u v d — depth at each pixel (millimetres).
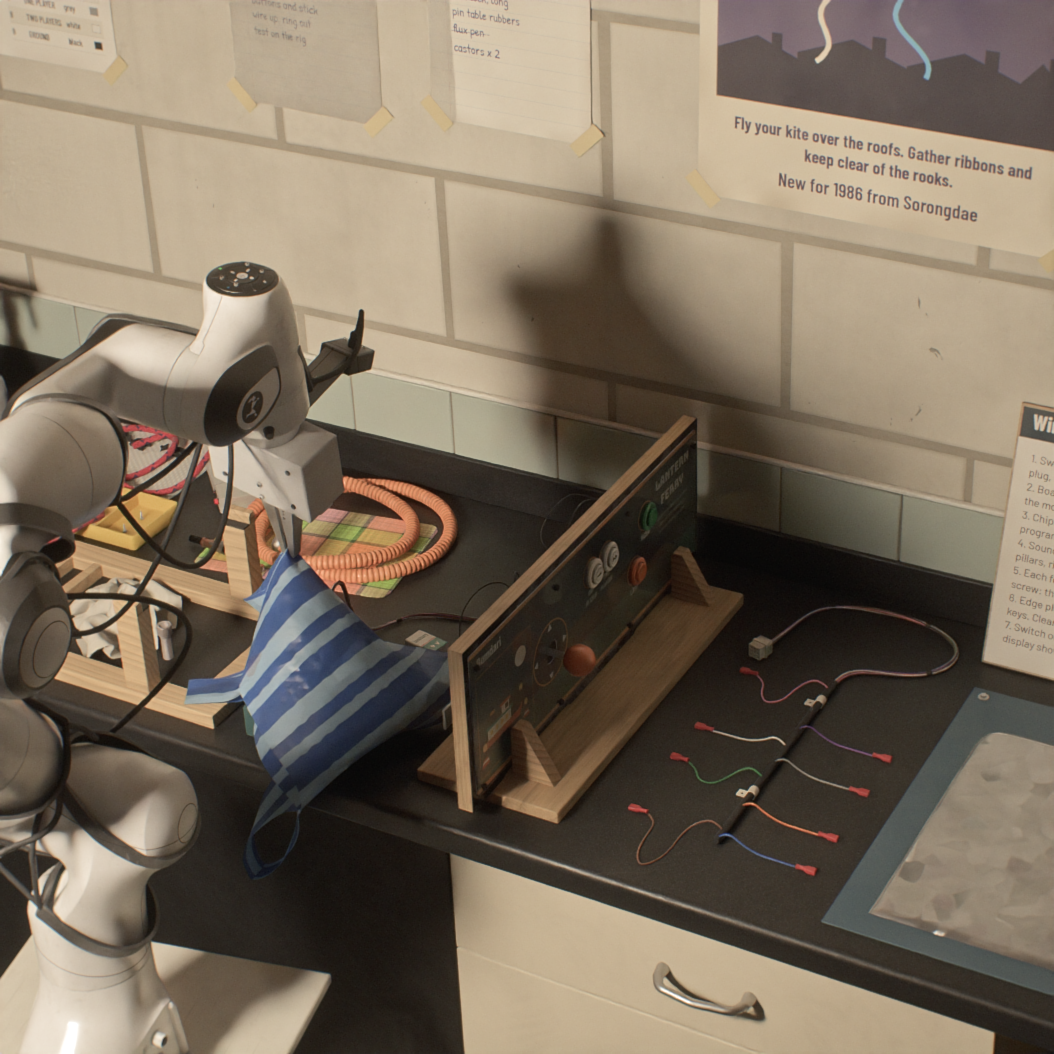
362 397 2930
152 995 2236
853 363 2551
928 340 2490
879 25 2337
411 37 2632
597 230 2635
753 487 2693
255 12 2724
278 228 2872
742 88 2450
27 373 3213
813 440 2628
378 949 2530
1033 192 2343
